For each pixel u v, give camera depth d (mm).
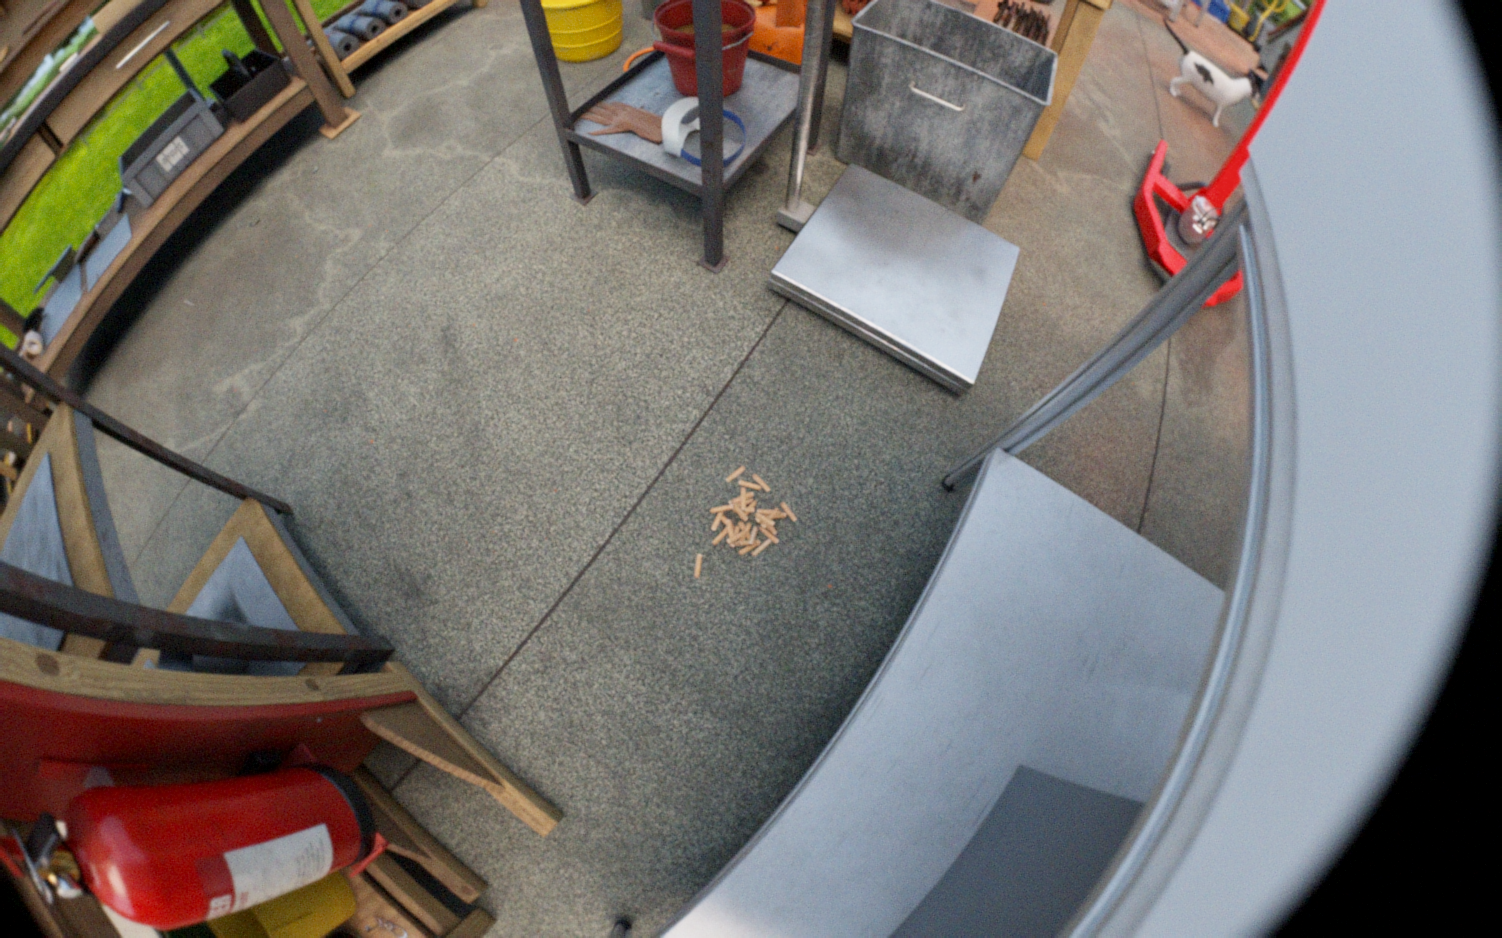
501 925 464
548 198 1293
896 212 1061
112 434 515
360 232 1325
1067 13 1108
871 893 342
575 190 1257
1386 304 58
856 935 306
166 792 187
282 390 1073
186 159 1272
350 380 1069
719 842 557
